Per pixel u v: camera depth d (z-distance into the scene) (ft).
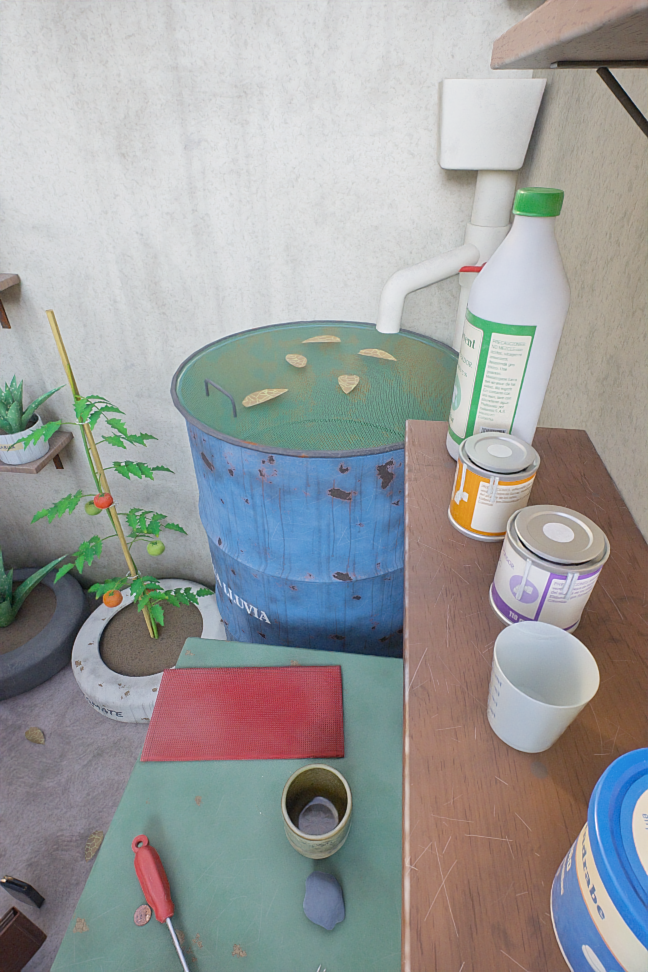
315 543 3.021
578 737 1.023
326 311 4.331
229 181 3.845
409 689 1.107
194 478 5.571
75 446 5.508
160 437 5.304
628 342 1.700
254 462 2.777
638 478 1.571
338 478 2.743
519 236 1.402
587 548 1.102
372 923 1.998
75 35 3.443
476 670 1.144
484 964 0.753
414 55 3.296
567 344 2.281
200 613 6.095
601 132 2.061
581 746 1.008
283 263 4.145
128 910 2.032
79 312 4.603
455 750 1.003
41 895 4.154
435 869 0.847
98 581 6.802
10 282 4.372
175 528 4.879
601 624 1.244
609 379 1.825
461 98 2.871
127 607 6.170
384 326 3.391
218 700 2.728
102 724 5.423
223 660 2.943
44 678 5.689
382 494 2.873
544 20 0.850
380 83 3.399
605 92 2.049
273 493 2.857
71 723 5.432
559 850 0.868
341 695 2.743
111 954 1.927
